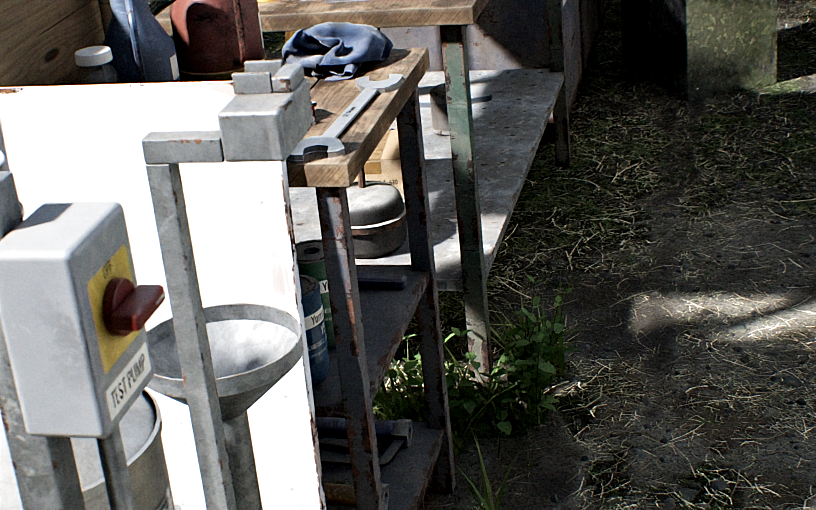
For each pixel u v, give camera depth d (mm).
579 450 2845
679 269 3527
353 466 2198
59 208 1221
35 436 1259
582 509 2663
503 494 2560
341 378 2138
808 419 2862
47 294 1152
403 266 2599
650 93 4757
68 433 1204
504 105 3904
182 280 1444
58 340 1168
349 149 2027
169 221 1419
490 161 3531
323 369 2208
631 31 4922
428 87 4064
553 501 2693
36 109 2054
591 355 3189
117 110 2025
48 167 2083
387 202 3046
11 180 1196
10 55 2243
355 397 2146
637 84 4855
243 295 2083
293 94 1391
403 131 2471
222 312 2002
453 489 2755
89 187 2079
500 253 3729
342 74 2338
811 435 2809
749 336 3194
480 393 3032
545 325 3043
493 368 2897
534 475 2781
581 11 4763
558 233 3807
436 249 3087
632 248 3675
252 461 1964
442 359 2658
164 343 1972
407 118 2459
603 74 4991
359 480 2206
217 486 1539
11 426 1260
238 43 2382
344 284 2072
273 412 2142
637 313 3348
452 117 2794
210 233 2059
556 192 4065
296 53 2384
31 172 2092
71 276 1141
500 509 2690
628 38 4956
